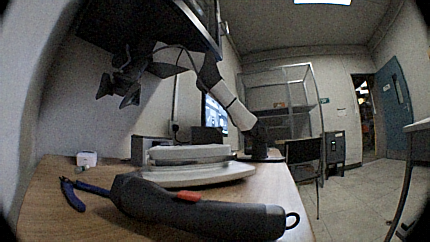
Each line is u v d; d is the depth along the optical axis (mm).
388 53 804
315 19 1599
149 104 636
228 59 2074
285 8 1581
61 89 244
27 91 66
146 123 609
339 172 1660
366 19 908
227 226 67
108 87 298
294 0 1334
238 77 2273
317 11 1405
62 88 247
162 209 80
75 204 62
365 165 1371
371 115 2986
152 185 100
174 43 443
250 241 61
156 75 679
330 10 1251
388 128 1076
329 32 1770
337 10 1169
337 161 1524
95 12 215
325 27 1688
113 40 361
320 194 1164
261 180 232
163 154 242
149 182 103
